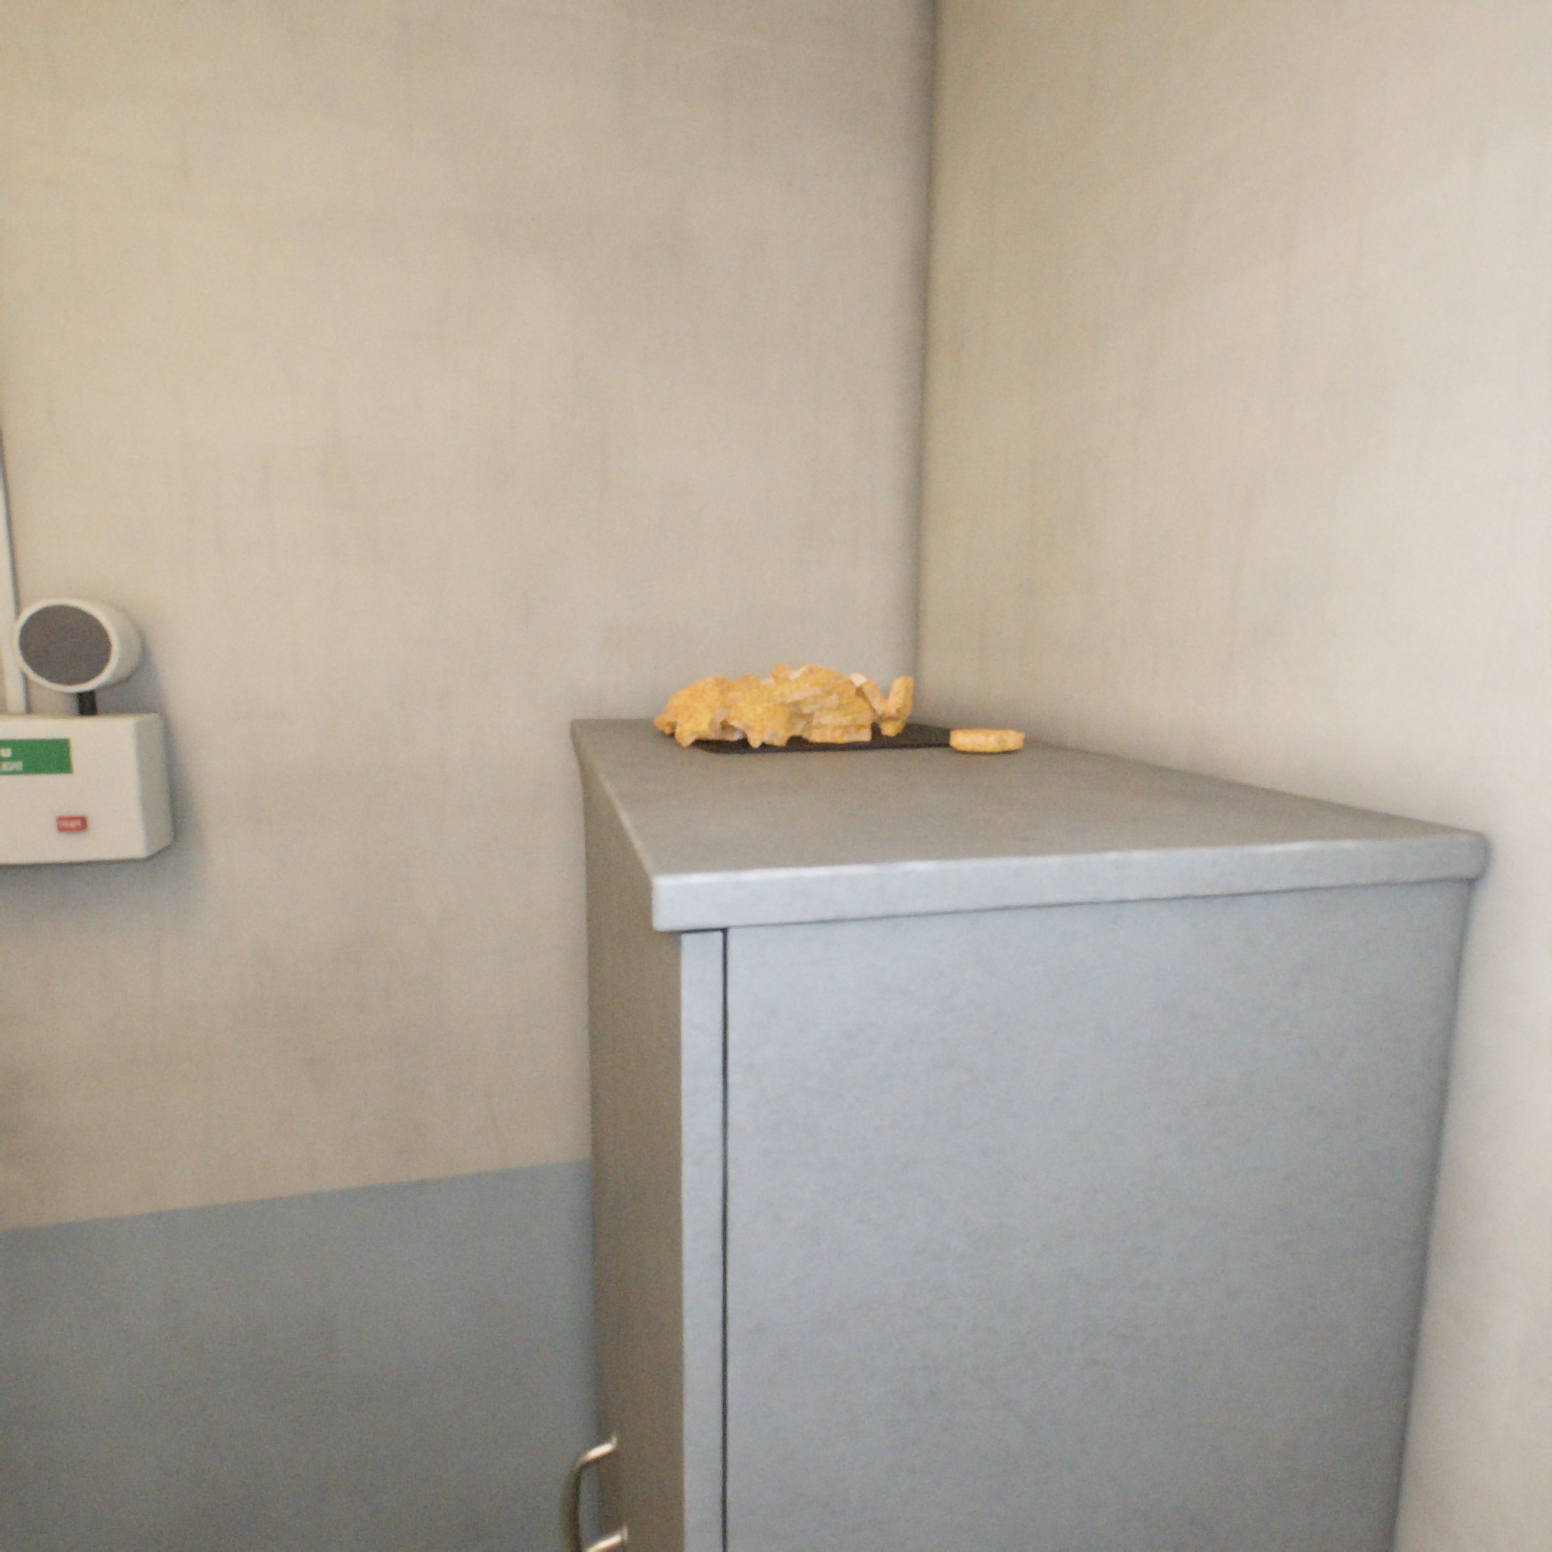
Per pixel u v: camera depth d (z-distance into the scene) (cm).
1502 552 48.3
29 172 92.8
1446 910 49.9
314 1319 115.8
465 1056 115.6
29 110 92.1
